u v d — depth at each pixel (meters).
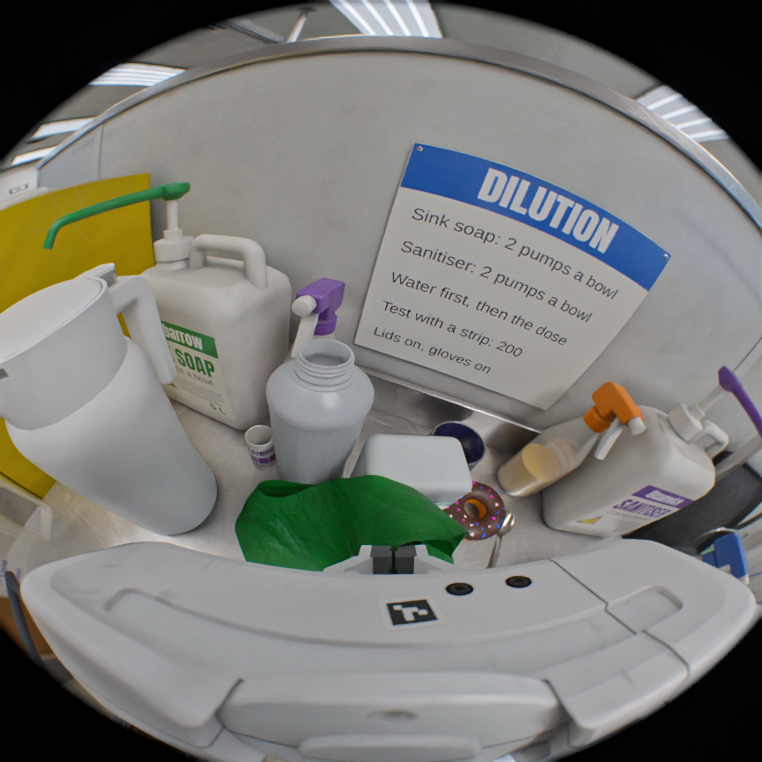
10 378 0.051
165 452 0.164
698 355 0.212
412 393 0.405
